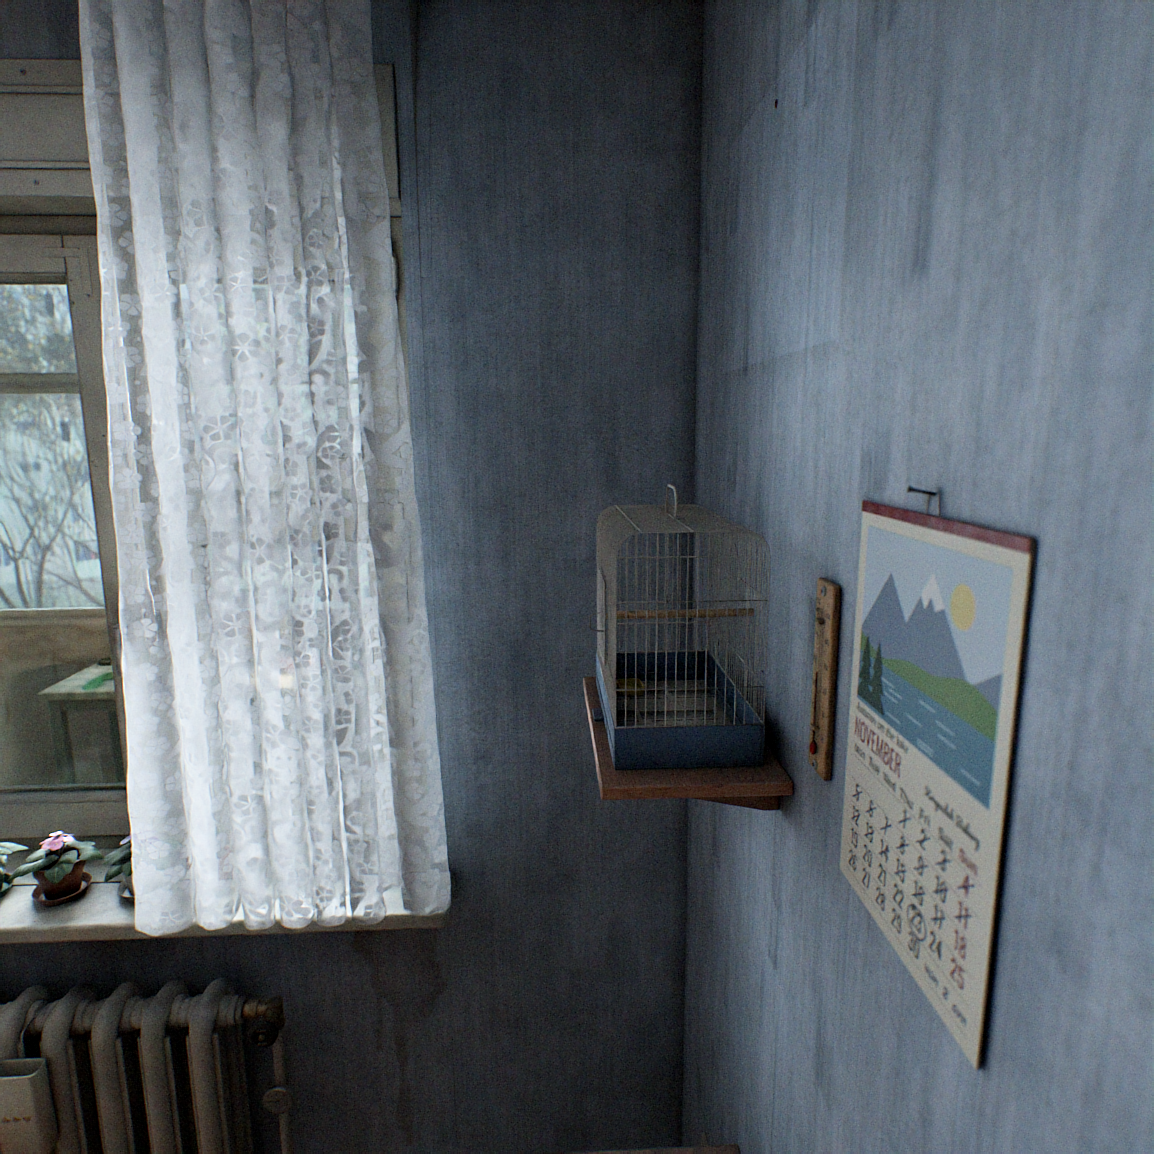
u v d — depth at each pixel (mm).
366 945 1673
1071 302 434
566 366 1475
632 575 1554
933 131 583
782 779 941
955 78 551
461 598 1546
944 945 574
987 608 514
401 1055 1725
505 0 1359
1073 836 440
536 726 1602
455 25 1363
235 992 1678
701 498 1460
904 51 627
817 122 825
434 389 1472
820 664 814
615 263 1446
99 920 1490
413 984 1695
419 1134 1764
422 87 1375
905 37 625
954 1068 574
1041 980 470
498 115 1392
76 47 1341
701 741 967
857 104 721
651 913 1691
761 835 1084
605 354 1475
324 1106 1739
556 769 1621
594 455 1508
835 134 775
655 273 1453
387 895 1563
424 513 1513
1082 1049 435
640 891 1680
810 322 855
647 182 1424
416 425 1482
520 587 1548
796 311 902
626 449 1509
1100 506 414
